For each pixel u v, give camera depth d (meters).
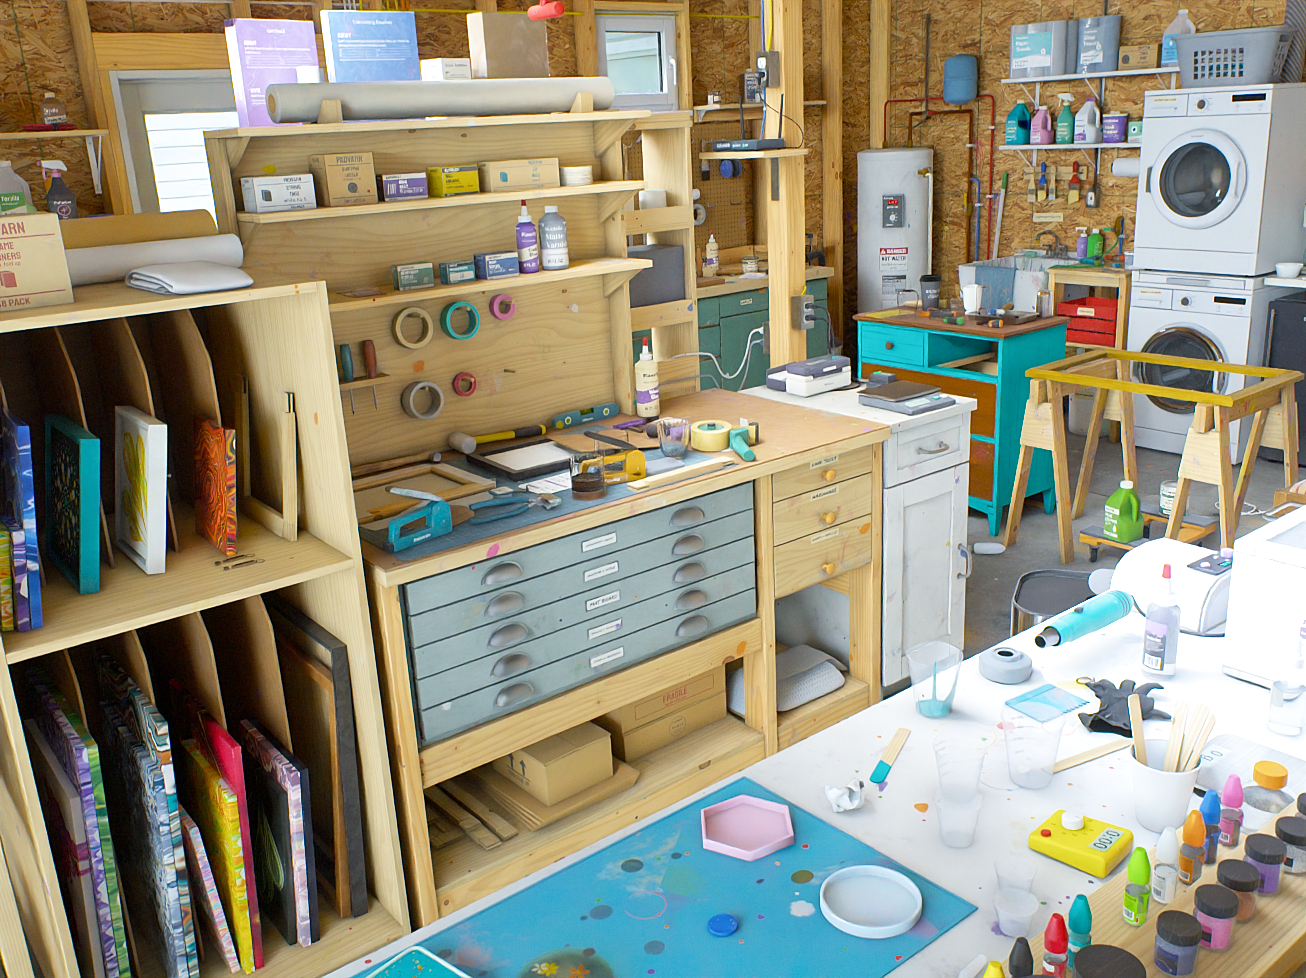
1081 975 0.869
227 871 2.391
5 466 2.056
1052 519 5.021
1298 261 5.573
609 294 3.343
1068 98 6.333
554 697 2.686
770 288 3.857
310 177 2.602
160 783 2.208
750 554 2.979
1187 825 1.162
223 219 2.620
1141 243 5.713
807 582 3.127
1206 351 5.536
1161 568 1.956
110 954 2.214
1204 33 5.326
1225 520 3.974
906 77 7.353
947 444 3.394
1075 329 6.145
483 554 2.428
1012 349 4.646
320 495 2.342
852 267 7.786
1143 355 4.614
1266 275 5.421
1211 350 5.508
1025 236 6.932
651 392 3.360
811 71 7.206
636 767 3.024
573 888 1.332
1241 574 1.686
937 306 5.149
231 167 2.579
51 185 4.469
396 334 2.954
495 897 1.326
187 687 2.545
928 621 3.511
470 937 1.259
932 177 6.930
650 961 1.209
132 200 4.818
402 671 2.397
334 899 2.581
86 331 2.532
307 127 2.521
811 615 3.616
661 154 3.643
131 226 2.371
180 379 2.504
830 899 1.286
